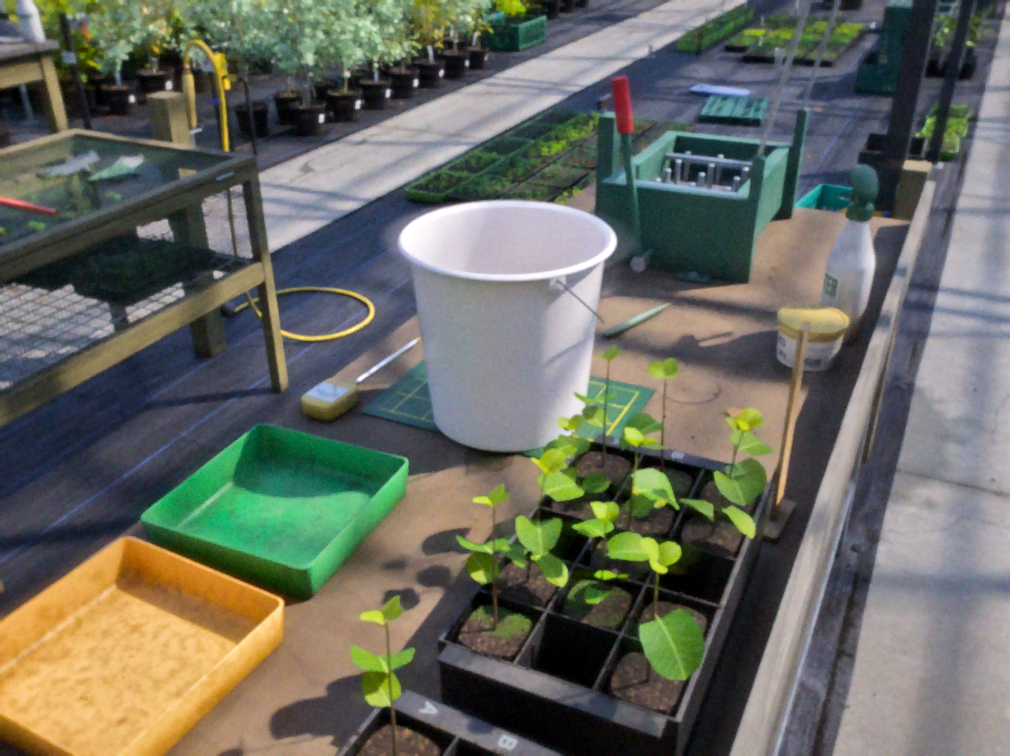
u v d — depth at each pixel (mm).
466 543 827
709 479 1059
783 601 880
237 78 5444
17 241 2189
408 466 1239
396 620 990
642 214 1785
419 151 5710
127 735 861
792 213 2056
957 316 3630
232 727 872
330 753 846
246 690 910
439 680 918
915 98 2493
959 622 2199
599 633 841
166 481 2715
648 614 862
